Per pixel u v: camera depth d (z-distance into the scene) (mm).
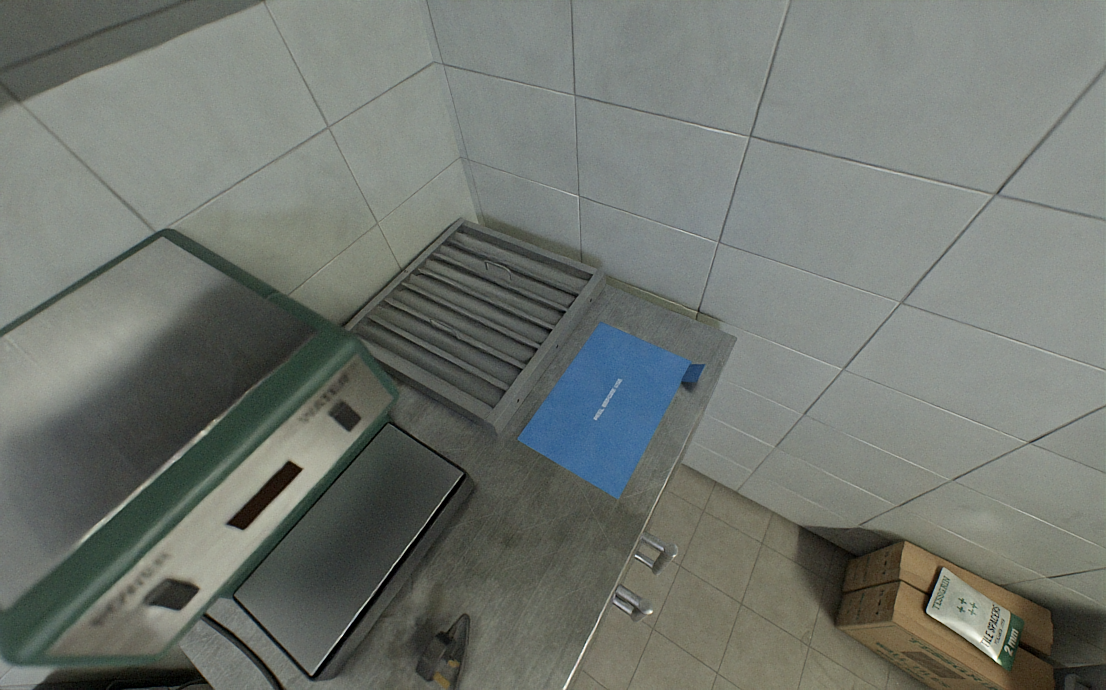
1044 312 599
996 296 617
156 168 570
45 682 711
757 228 742
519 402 790
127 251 530
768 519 1468
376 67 767
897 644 1112
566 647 585
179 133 576
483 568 647
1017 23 428
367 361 454
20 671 673
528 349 844
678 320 890
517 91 805
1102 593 924
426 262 986
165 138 566
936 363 744
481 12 730
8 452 377
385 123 826
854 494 1153
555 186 929
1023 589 1058
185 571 369
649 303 921
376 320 891
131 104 527
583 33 663
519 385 773
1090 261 531
